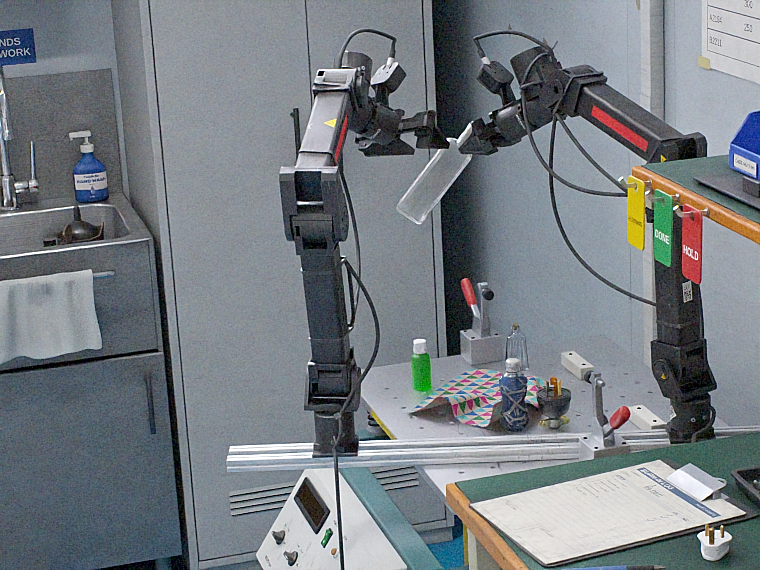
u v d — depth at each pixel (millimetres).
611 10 3333
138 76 3909
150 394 3933
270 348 4048
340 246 4030
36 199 4258
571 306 3734
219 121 3876
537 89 2826
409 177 4032
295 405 4102
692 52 3026
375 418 2983
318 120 2688
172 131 3852
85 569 4047
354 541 2819
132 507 4039
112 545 4050
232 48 3841
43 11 4154
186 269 3943
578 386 3048
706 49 2968
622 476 2483
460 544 4295
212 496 4104
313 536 2960
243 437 4087
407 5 3925
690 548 2267
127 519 4043
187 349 3993
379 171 4008
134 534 4058
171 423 4126
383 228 4047
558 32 3604
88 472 3987
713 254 3049
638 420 2849
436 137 2906
